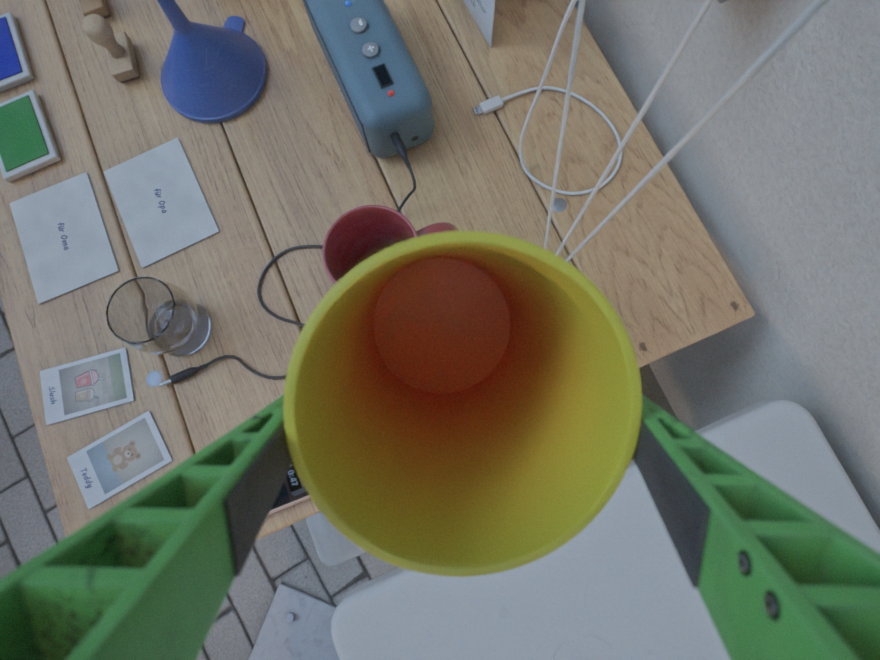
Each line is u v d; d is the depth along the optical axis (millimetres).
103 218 580
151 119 603
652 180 567
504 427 197
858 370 483
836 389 520
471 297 245
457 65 604
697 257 548
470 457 187
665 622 497
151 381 541
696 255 548
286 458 128
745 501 101
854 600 72
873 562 79
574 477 144
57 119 608
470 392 245
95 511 517
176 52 553
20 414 1315
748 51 453
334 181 580
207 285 560
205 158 591
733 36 461
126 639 69
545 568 511
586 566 510
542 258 120
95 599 76
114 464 524
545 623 501
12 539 1254
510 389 219
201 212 575
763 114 465
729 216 564
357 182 579
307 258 563
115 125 604
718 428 534
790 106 436
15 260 574
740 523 88
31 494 1274
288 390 123
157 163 589
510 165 576
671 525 108
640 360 528
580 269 550
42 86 617
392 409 212
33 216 581
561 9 614
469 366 250
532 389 199
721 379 716
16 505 1269
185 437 529
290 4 629
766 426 530
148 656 74
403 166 581
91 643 65
